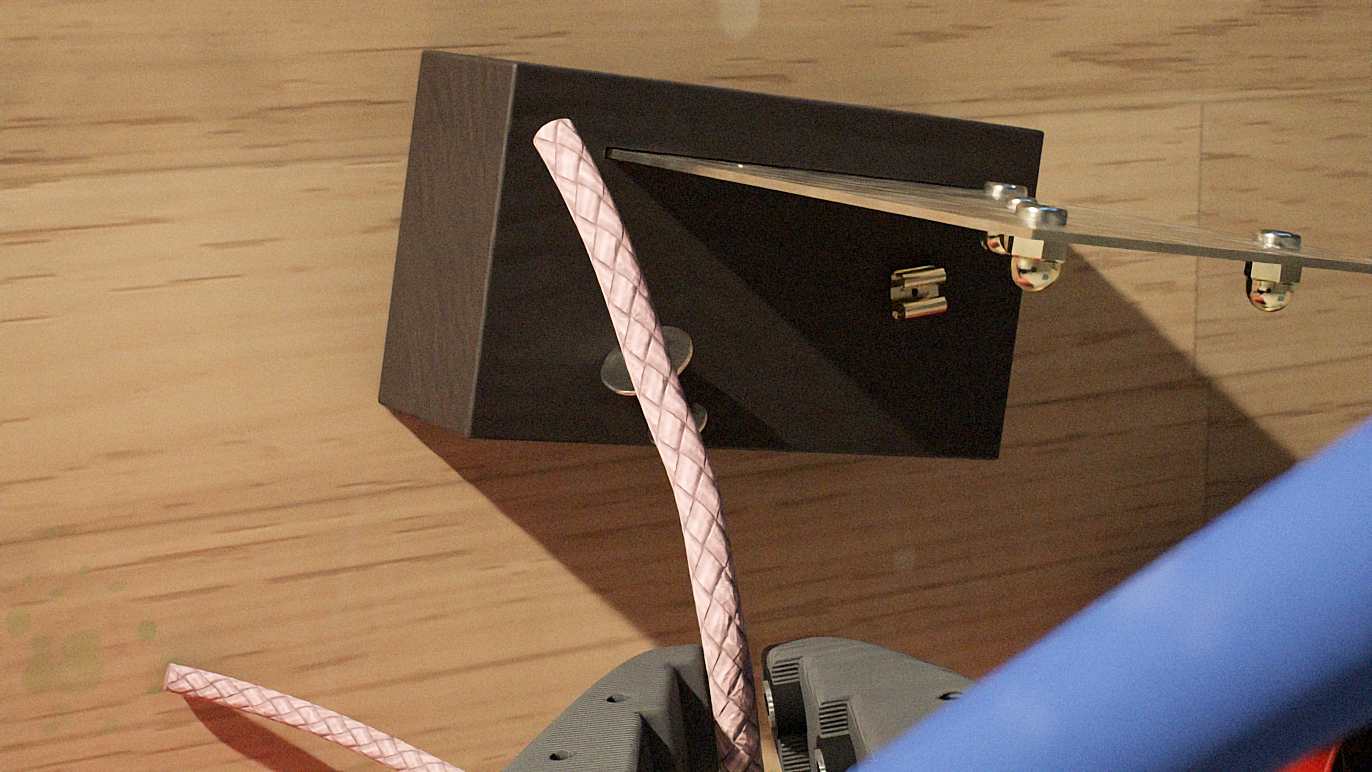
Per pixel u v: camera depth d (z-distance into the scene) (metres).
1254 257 0.276
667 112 0.328
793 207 0.340
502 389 0.320
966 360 0.358
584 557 0.358
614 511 0.360
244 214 0.326
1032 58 0.389
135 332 0.320
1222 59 0.409
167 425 0.324
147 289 0.320
